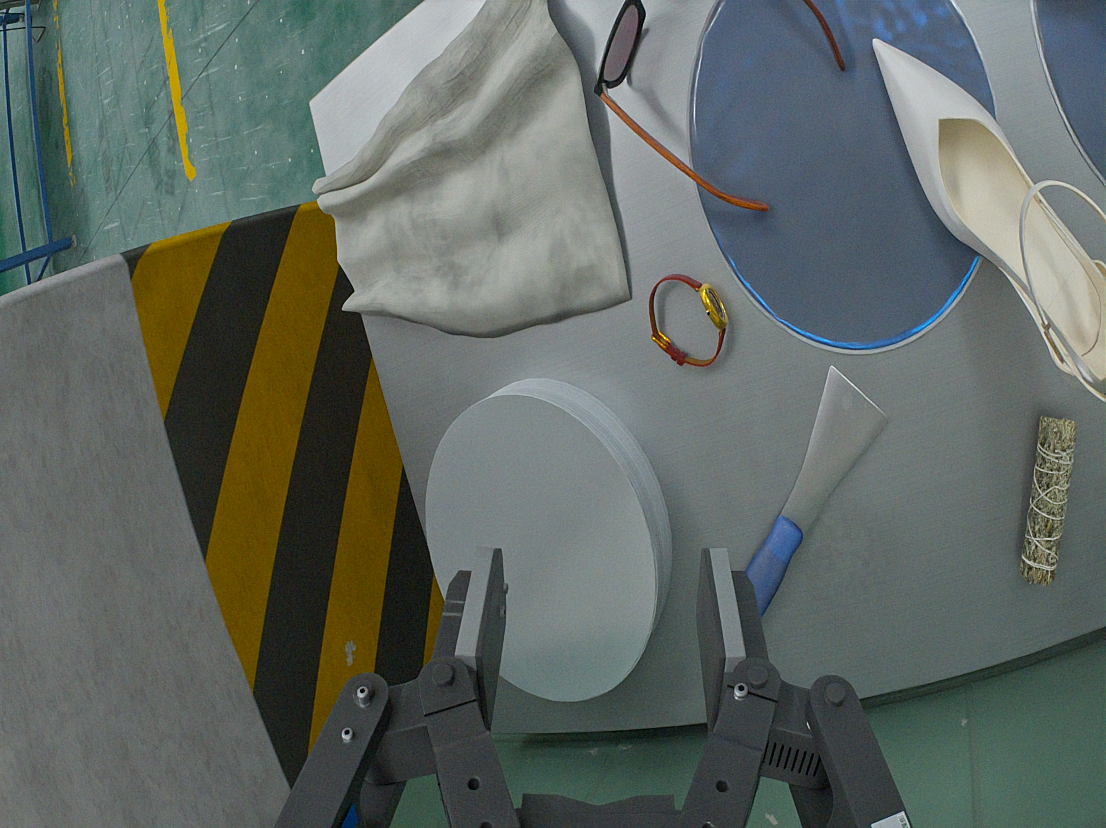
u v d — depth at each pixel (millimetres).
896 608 495
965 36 367
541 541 593
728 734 130
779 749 138
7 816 418
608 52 462
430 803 742
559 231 551
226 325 787
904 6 386
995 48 359
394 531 992
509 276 570
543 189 543
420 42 585
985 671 511
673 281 529
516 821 113
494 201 557
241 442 783
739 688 138
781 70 445
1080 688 408
